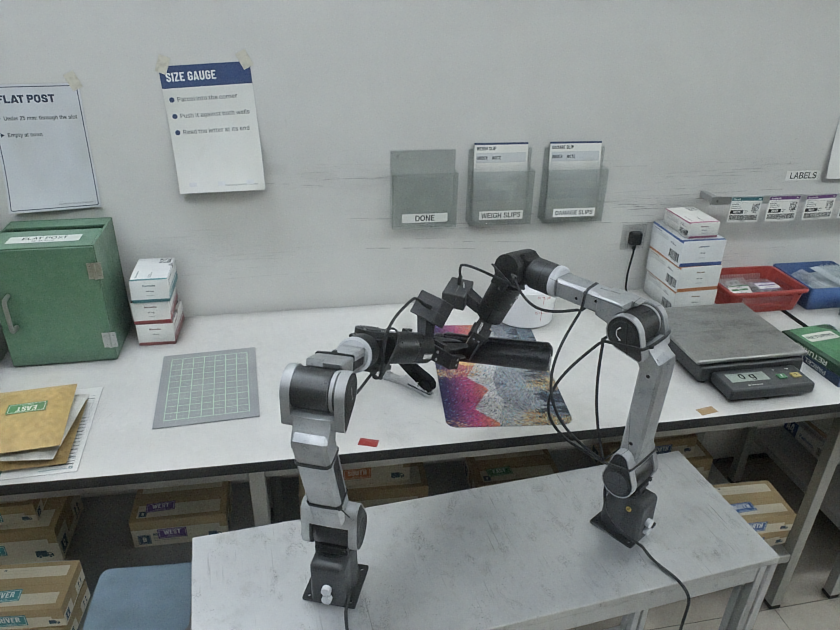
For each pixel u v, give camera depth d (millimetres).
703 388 1582
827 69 1854
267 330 1786
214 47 1556
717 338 1659
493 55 1678
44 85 1525
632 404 1131
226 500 1839
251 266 1821
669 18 1712
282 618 1064
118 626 1575
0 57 1484
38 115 1552
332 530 1049
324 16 1568
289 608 1081
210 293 1835
